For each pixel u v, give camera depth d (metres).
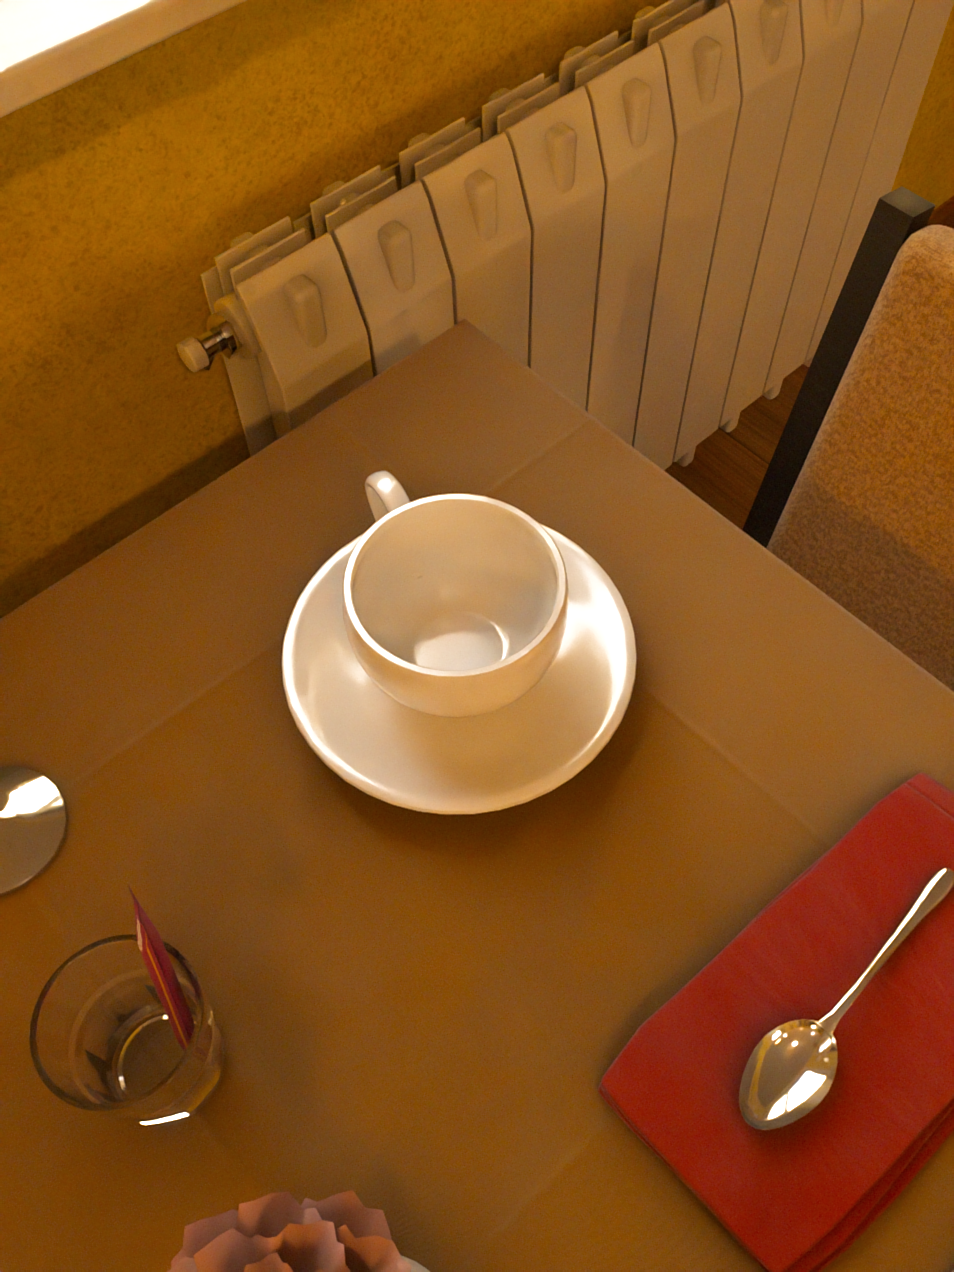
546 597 0.508
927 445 0.592
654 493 0.589
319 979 0.460
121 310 0.810
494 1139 0.428
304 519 0.584
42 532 0.894
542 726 0.507
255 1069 0.442
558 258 0.920
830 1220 0.402
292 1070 0.442
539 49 0.932
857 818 0.493
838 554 0.673
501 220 0.851
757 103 0.977
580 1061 0.442
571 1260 0.406
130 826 0.497
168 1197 0.419
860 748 0.510
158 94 0.723
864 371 0.599
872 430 0.613
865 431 0.617
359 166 0.879
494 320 0.914
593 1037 0.446
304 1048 0.446
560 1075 0.439
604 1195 0.417
